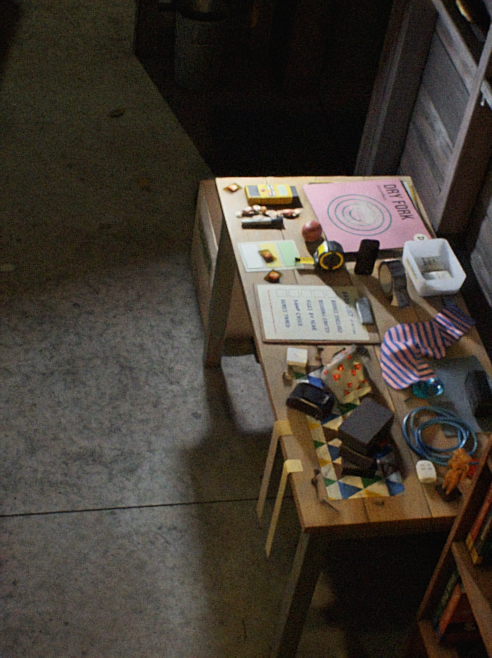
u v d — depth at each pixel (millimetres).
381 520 2846
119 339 4216
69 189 4763
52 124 5052
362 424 2860
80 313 4282
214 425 3993
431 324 3327
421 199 4052
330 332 3268
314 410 3023
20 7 5675
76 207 4690
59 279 4391
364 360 3216
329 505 2847
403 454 3000
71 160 4895
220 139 5128
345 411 3076
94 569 3539
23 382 4018
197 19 5334
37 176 4795
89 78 5327
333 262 3424
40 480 3742
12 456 3793
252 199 3606
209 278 4153
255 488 3829
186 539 3656
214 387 4113
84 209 4688
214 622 3464
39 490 3714
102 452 3852
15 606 3417
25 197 4694
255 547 3668
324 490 2888
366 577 3642
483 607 2696
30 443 3840
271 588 3571
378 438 2856
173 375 4128
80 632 3385
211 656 3385
